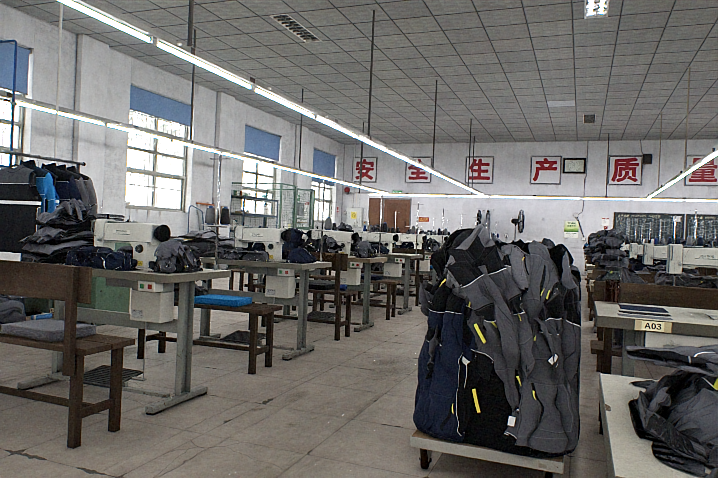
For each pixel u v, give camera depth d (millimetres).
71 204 3509
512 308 2335
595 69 10123
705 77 10315
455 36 8758
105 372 3452
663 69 9953
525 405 2319
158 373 3907
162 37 3953
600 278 3759
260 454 2588
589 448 2843
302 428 2950
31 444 2589
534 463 2283
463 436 2406
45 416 2962
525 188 17869
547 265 2399
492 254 2392
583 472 2544
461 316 2443
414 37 8882
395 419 3157
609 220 17003
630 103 12468
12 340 2689
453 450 2398
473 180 18434
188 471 2377
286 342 5163
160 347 4520
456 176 18643
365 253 5883
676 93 11485
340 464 2516
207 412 3137
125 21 3633
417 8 7737
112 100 10181
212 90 12879
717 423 744
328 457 2588
